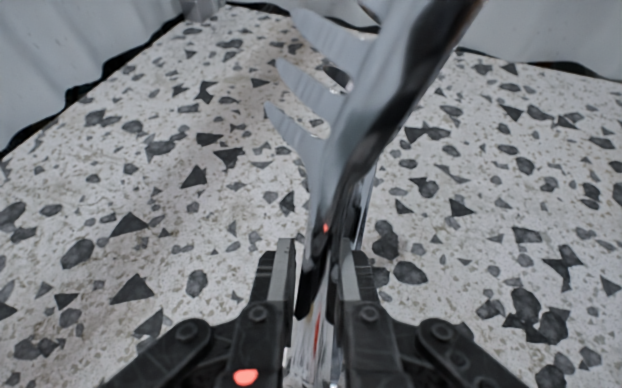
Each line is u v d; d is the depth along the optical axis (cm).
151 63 45.9
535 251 28.5
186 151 35.7
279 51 47.8
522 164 34.7
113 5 43.3
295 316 11.2
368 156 7.6
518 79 43.8
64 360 23.3
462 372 7.1
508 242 29.1
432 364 7.7
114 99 41.1
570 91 42.3
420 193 32.3
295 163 34.7
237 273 27.3
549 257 28.2
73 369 23.0
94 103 40.6
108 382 6.9
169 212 30.9
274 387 6.7
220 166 34.4
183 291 26.4
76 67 41.2
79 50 40.2
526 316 25.2
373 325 8.3
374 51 6.3
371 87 6.7
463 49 85.8
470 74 44.5
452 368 7.2
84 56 41.0
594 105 40.6
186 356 7.5
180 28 51.8
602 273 27.3
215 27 52.0
